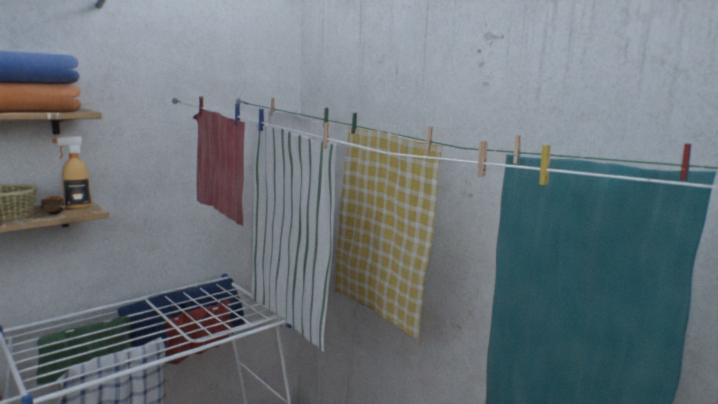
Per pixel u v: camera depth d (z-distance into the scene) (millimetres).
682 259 1080
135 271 2232
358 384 2554
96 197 2069
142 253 2237
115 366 1747
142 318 2134
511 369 1438
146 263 2258
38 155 1907
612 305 1200
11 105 1636
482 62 1792
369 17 2180
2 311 1927
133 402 1819
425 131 2026
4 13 1758
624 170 1150
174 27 2142
